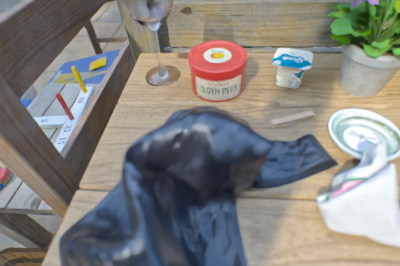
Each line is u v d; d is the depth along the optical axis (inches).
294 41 25.22
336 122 14.59
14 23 14.01
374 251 10.30
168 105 17.16
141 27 23.24
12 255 33.27
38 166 15.62
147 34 23.70
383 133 14.02
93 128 22.70
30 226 38.15
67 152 19.10
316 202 11.89
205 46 17.50
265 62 20.23
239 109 16.56
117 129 15.81
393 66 14.28
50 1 16.79
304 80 18.39
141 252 7.15
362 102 16.50
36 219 45.22
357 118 14.81
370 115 14.56
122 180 8.93
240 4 23.03
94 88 43.90
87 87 42.80
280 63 16.43
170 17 24.39
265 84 18.26
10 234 36.40
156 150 9.89
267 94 17.48
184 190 11.00
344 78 16.82
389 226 9.70
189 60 16.24
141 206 7.85
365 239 10.64
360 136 14.09
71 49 88.09
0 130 12.93
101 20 103.92
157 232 7.61
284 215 11.53
